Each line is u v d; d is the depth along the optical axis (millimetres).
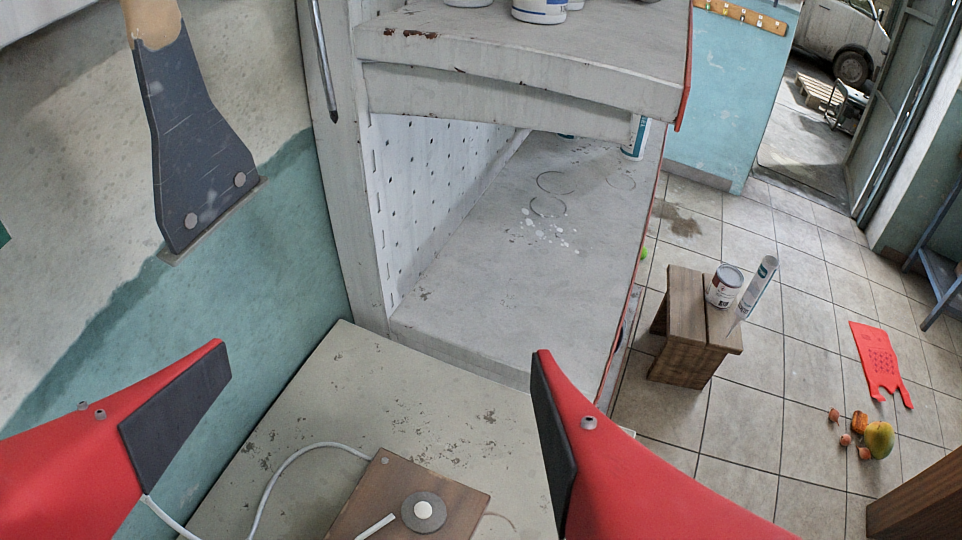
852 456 1246
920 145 1660
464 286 630
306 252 486
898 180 1883
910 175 1750
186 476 371
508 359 549
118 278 264
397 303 600
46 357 211
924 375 1468
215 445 410
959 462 739
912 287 1901
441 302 609
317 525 393
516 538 396
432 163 632
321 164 451
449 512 395
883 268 2008
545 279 643
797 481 1213
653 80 272
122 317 274
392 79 368
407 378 526
